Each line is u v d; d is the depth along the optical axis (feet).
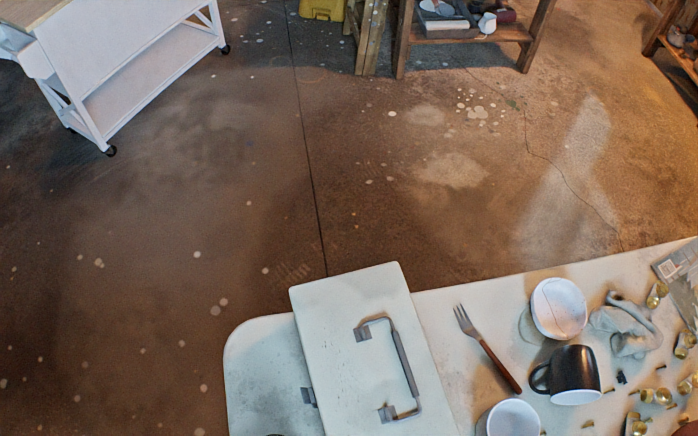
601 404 2.315
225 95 6.916
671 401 2.222
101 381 4.583
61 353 4.713
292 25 7.936
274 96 6.907
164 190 5.945
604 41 8.227
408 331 2.091
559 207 5.959
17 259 5.324
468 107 6.897
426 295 2.666
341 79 7.141
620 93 7.352
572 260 5.533
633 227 5.827
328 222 5.739
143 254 5.435
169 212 5.764
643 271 2.770
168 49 6.812
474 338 2.532
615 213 5.941
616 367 2.429
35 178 6.037
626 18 8.873
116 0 4.858
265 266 5.402
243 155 6.276
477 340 2.485
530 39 6.744
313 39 7.707
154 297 5.145
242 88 7.002
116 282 5.223
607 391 2.336
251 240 5.578
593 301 2.655
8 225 5.597
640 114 7.092
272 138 6.447
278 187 6.001
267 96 6.906
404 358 1.988
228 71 7.226
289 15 8.118
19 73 7.395
